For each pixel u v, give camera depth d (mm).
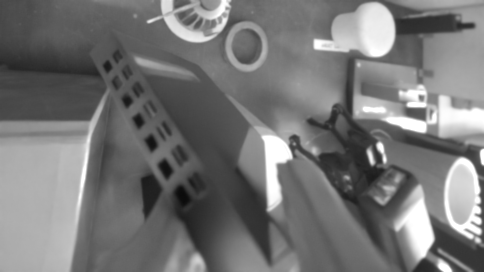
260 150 93
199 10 232
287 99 328
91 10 236
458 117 531
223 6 243
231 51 283
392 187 206
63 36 225
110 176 234
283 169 53
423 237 200
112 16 243
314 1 359
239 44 302
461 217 290
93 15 236
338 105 274
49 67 219
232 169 53
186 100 67
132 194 241
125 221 237
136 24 252
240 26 290
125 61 59
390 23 332
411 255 193
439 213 276
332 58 367
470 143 466
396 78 410
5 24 208
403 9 451
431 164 292
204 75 136
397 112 406
